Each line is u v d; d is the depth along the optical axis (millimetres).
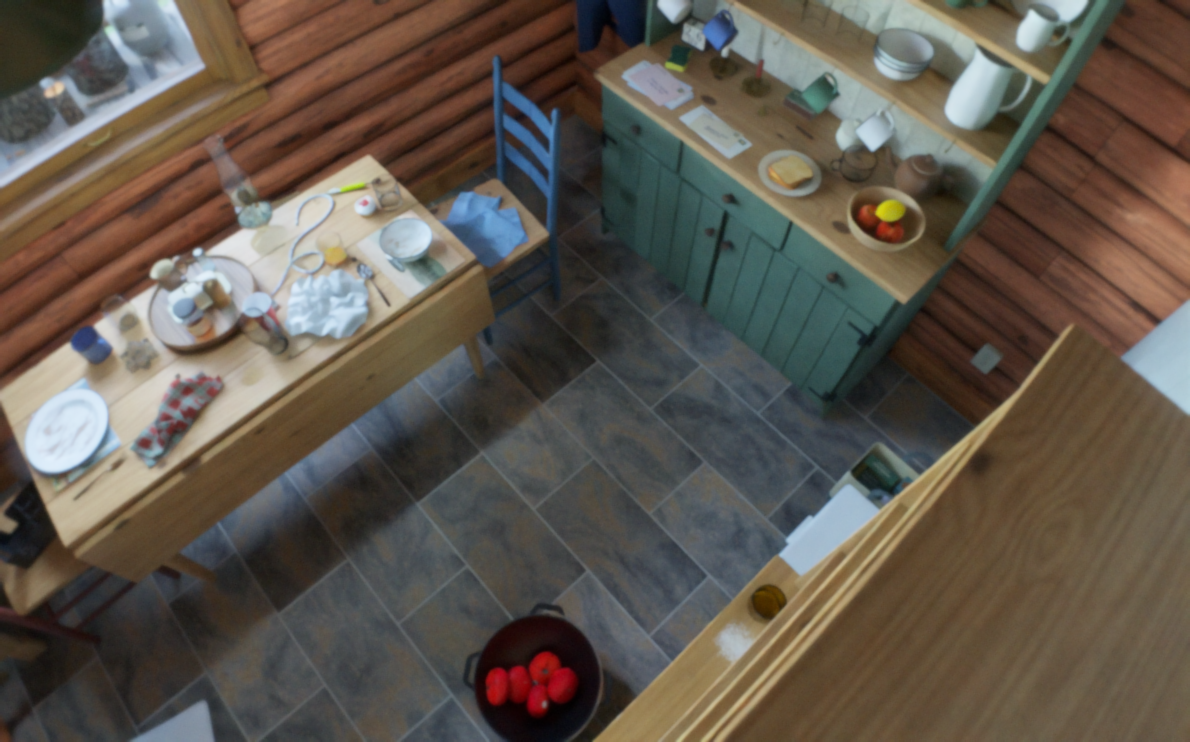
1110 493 564
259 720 2138
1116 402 607
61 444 1788
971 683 490
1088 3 1464
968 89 1690
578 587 2373
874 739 473
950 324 2502
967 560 536
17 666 2172
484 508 2505
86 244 2166
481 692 2095
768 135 2220
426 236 2125
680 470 2587
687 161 2309
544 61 3137
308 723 2140
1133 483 568
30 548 1936
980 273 2264
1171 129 1517
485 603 2342
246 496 2053
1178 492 564
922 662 498
